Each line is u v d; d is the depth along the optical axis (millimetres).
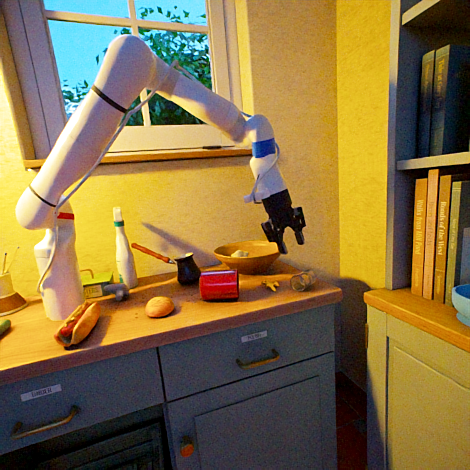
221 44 1073
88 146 578
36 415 555
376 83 973
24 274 900
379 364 694
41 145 944
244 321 654
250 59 1025
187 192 1027
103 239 960
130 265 871
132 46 500
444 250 586
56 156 584
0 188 845
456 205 552
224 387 684
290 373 742
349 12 1043
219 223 1084
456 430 536
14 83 865
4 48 835
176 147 1080
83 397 579
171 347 624
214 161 1041
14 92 854
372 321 696
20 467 856
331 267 1288
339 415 1233
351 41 1052
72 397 572
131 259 875
